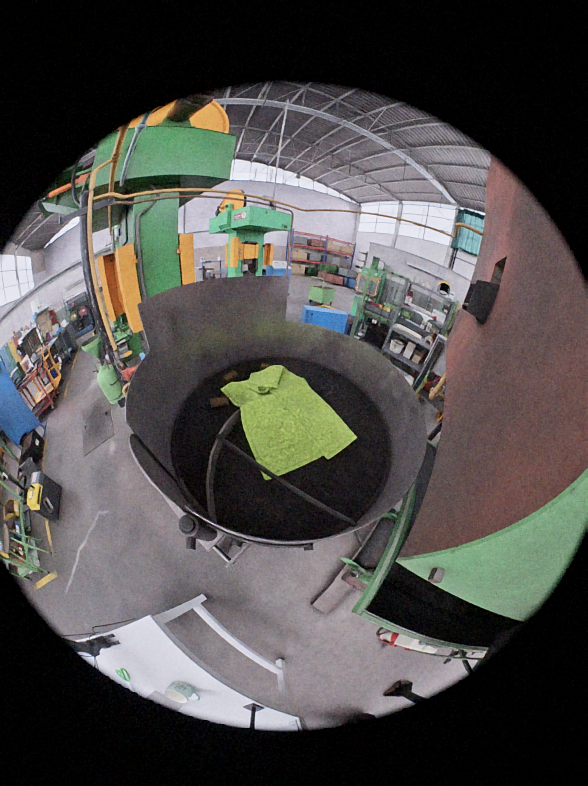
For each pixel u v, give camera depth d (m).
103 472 1.218
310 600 0.821
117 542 0.828
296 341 0.751
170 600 0.649
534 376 0.054
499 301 0.139
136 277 0.909
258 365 0.737
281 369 0.664
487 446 0.102
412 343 2.186
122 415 1.756
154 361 0.388
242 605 0.756
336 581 0.892
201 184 0.687
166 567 0.840
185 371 0.549
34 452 0.798
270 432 0.506
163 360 0.429
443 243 5.186
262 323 0.678
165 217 0.734
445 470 0.163
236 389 0.617
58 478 0.922
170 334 0.431
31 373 1.023
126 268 0.792
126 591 0.550
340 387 0.686
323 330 0.687
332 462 0.464
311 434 0.512
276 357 0.807
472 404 0.173
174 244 0.972
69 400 1.742
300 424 0.522
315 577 0.956
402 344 2.314
